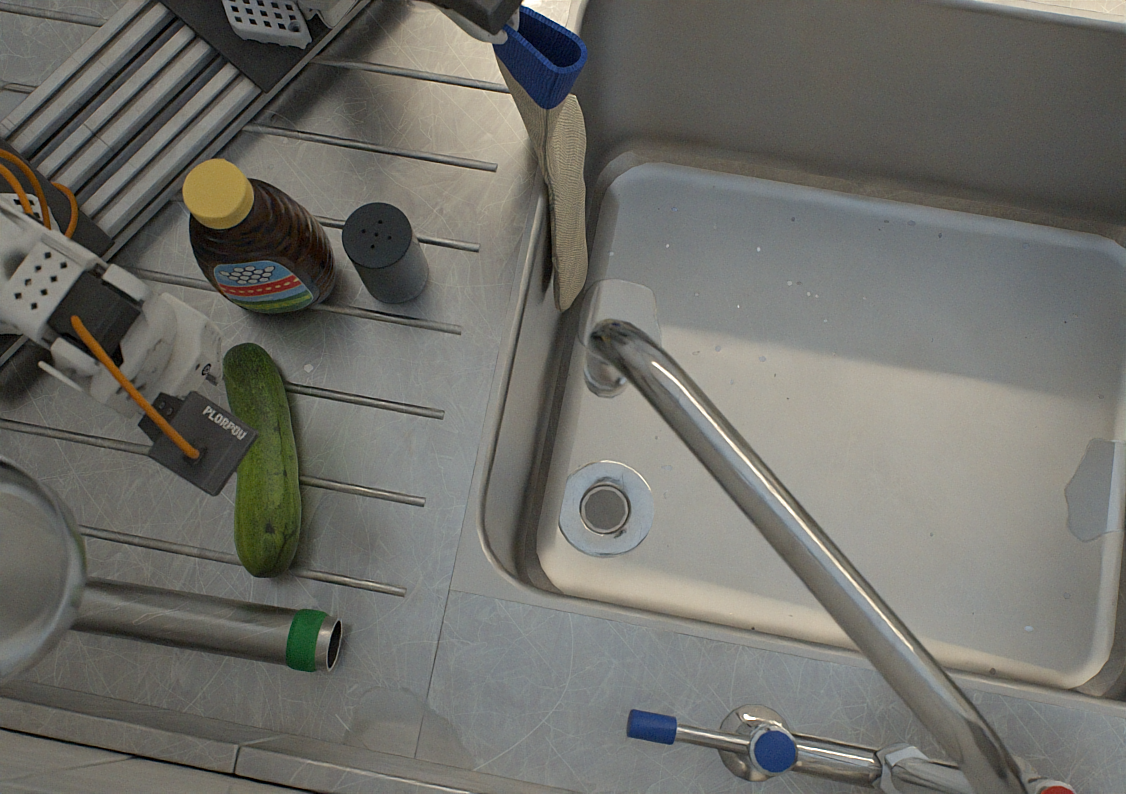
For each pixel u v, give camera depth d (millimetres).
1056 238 1254
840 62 1050
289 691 842
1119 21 929
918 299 1248
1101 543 1191
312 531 865
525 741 831
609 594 1192
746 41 1045
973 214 1258
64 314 599
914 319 1244
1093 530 1194
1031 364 1231
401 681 842
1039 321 1240
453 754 831
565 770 827
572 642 844
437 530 863
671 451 1224
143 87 907
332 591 856
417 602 853
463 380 885
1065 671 1167
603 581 1197
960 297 1247
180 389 678
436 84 934
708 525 1208
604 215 1271
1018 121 1090
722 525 1207
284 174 922
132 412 661
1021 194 1230
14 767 606
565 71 755
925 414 1224
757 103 1149
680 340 1247
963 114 1096
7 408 890
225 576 860
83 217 877
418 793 710
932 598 1186
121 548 866
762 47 1050
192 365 676
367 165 922
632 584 1196
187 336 677
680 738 733
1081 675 1163
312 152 925
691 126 1222
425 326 892
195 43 915
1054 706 826
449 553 859
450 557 859
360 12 948
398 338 893
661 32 1057
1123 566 1178
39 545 523
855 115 1136
